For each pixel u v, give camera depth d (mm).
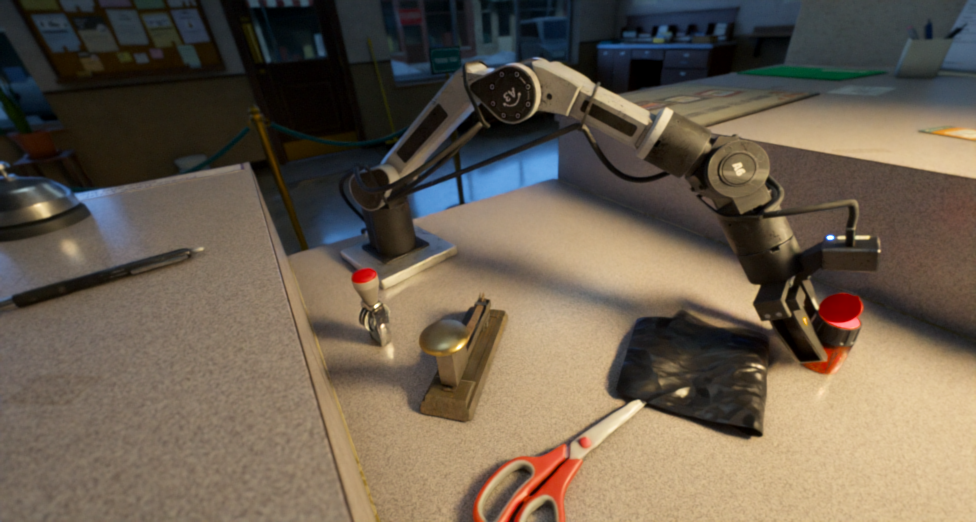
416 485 342
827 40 1289
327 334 525
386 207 613
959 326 458
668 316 518
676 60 5285
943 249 448
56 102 3497
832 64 1298
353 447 375
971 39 997
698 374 414
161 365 234
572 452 352
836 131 595
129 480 172
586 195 900
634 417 389
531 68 434
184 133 4068
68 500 166
